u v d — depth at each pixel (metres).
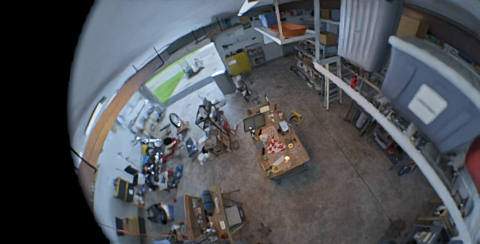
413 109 0.405
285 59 6.106
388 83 0.505
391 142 2.182
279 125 2.186
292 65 5.517
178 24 0.589
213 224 1.091
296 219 1.687
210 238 0.850
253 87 4.623
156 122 3.574
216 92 4.814
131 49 0.253
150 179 1.604
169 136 3.296
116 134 1.316
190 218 1.045
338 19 2.270
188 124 3.564
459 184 0.860
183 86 6.178
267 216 1.747
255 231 1.530
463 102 0.166
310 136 2.893
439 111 0.275
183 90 5.746
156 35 0.436
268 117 2.345
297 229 1.552
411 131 0.414
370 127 2.825
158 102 4.181
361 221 1.469
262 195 2.042
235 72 5.353
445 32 0.475
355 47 0.655
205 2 0.423
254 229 1.558
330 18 2.556
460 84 0.160
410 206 1.339
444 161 1.612
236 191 2.097
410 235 0.848
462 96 0.165
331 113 3.305
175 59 3.569
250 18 4.114
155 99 3.979
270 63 5.984
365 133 2.734
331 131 2.915
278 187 2.145
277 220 1.690
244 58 5.102
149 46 0.568
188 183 2.140
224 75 3.704
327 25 5.071
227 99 4.319
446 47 1.265
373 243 1.099
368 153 2.377
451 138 0.233
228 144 2.780
